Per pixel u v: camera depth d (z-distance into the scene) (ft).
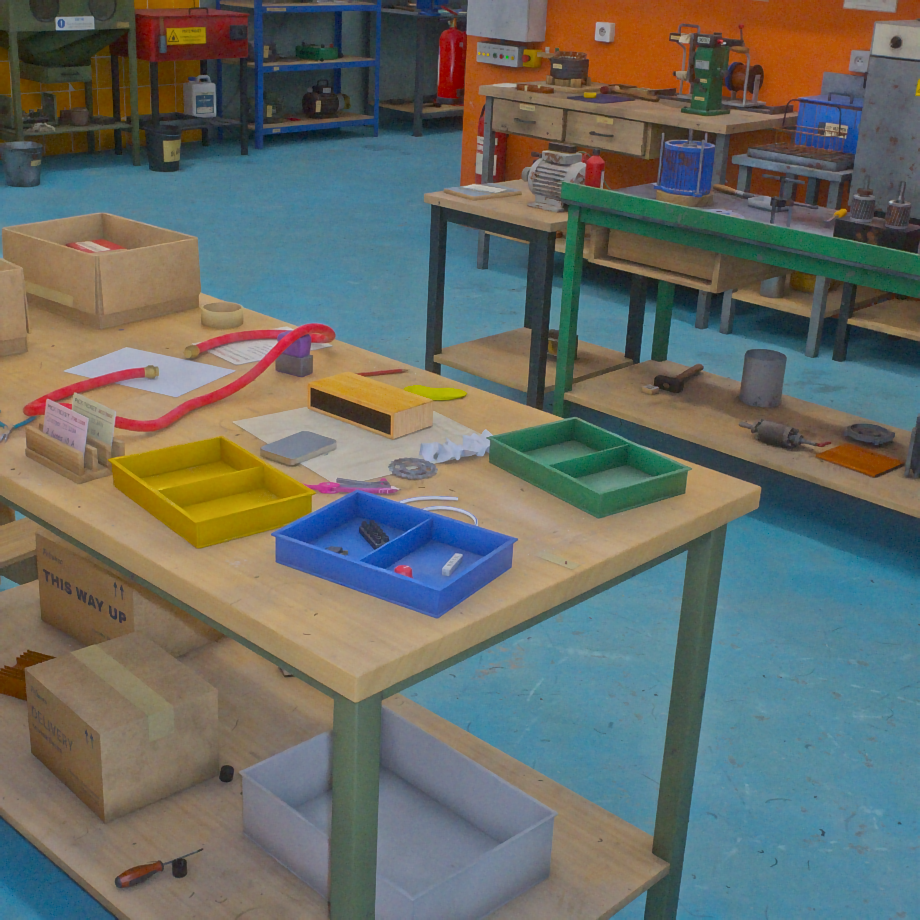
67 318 8.641
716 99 18.933
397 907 6.441
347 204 26.102
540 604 5.495
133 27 27.795
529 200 14.654
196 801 7.584
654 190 14.097
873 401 16.605
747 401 14.021
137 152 28.696
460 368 15.061
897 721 9.875
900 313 18.212
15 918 7.552
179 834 7.310
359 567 5.338
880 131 16.736
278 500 5.837
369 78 35.415
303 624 5.112
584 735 9.513
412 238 23.662
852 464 12.501
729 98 20.078
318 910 6.808
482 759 8.091
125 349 8.097
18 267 7.818
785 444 12.832
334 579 5.429
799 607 11.464
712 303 20.549
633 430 15.260
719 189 14.171
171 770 7.570
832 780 9.150
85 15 26.954
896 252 11.196
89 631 9.020
